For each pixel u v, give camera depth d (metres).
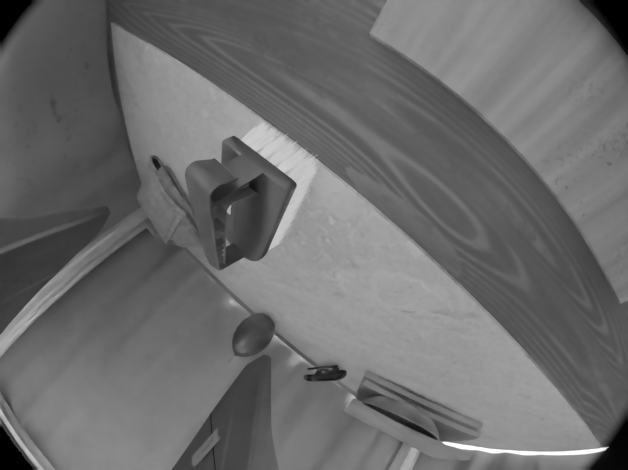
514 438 0.241
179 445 0.364
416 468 0.440
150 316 0.478
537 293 0.121
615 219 0.062
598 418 0.121
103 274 0.479
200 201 0.120
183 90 0.196
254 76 0.150
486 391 0.210
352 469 0.439
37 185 0.264
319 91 0.132
